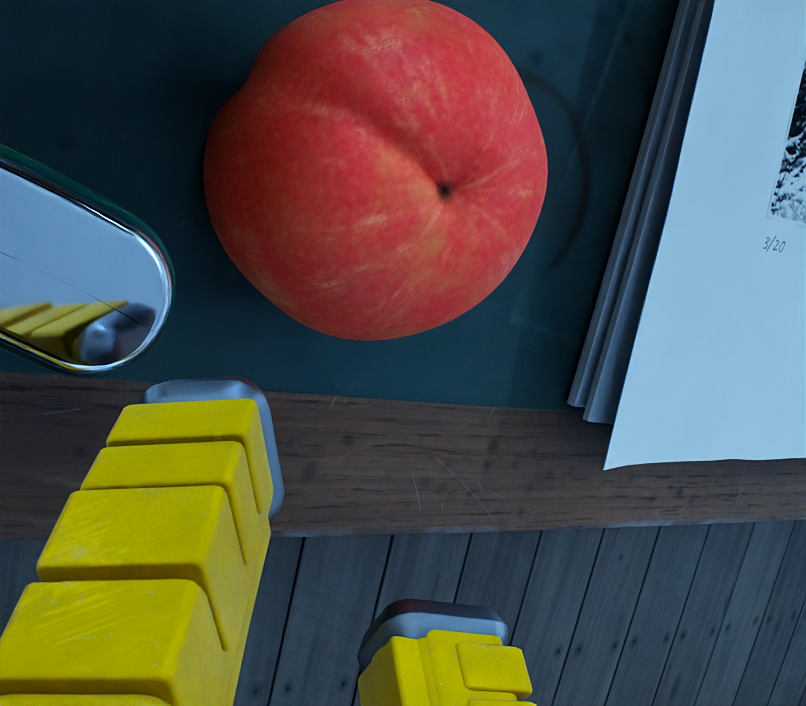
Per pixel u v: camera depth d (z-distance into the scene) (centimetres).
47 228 12.1
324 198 19.1
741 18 30.8
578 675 160.1
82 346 12.7
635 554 159.0
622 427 32.6
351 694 133.9
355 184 19.1
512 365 32.2
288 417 28.2
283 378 27.7
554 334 32.9
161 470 9.9
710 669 182.3
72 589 8.3
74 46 22.2
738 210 33.6
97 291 12.7
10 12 21.2
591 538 151.8
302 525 29.6
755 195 34.0
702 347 34.5
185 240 25.0
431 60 19.4
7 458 24.1
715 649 181.1
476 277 21.3
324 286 20.2
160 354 25.5
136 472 10.0
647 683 171.9
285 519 29.2
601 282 33.4
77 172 23.1
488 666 13.8
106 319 12.8
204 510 9.1
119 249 12.7
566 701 160.5
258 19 24.4
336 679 131.6
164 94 23.7
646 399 33.1
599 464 36.0
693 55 30.7
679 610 170.6
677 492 39.1
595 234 32.6
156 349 25.4
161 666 7.4
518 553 143.8
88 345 12.8
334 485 29.8
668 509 39.1
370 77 19.1
